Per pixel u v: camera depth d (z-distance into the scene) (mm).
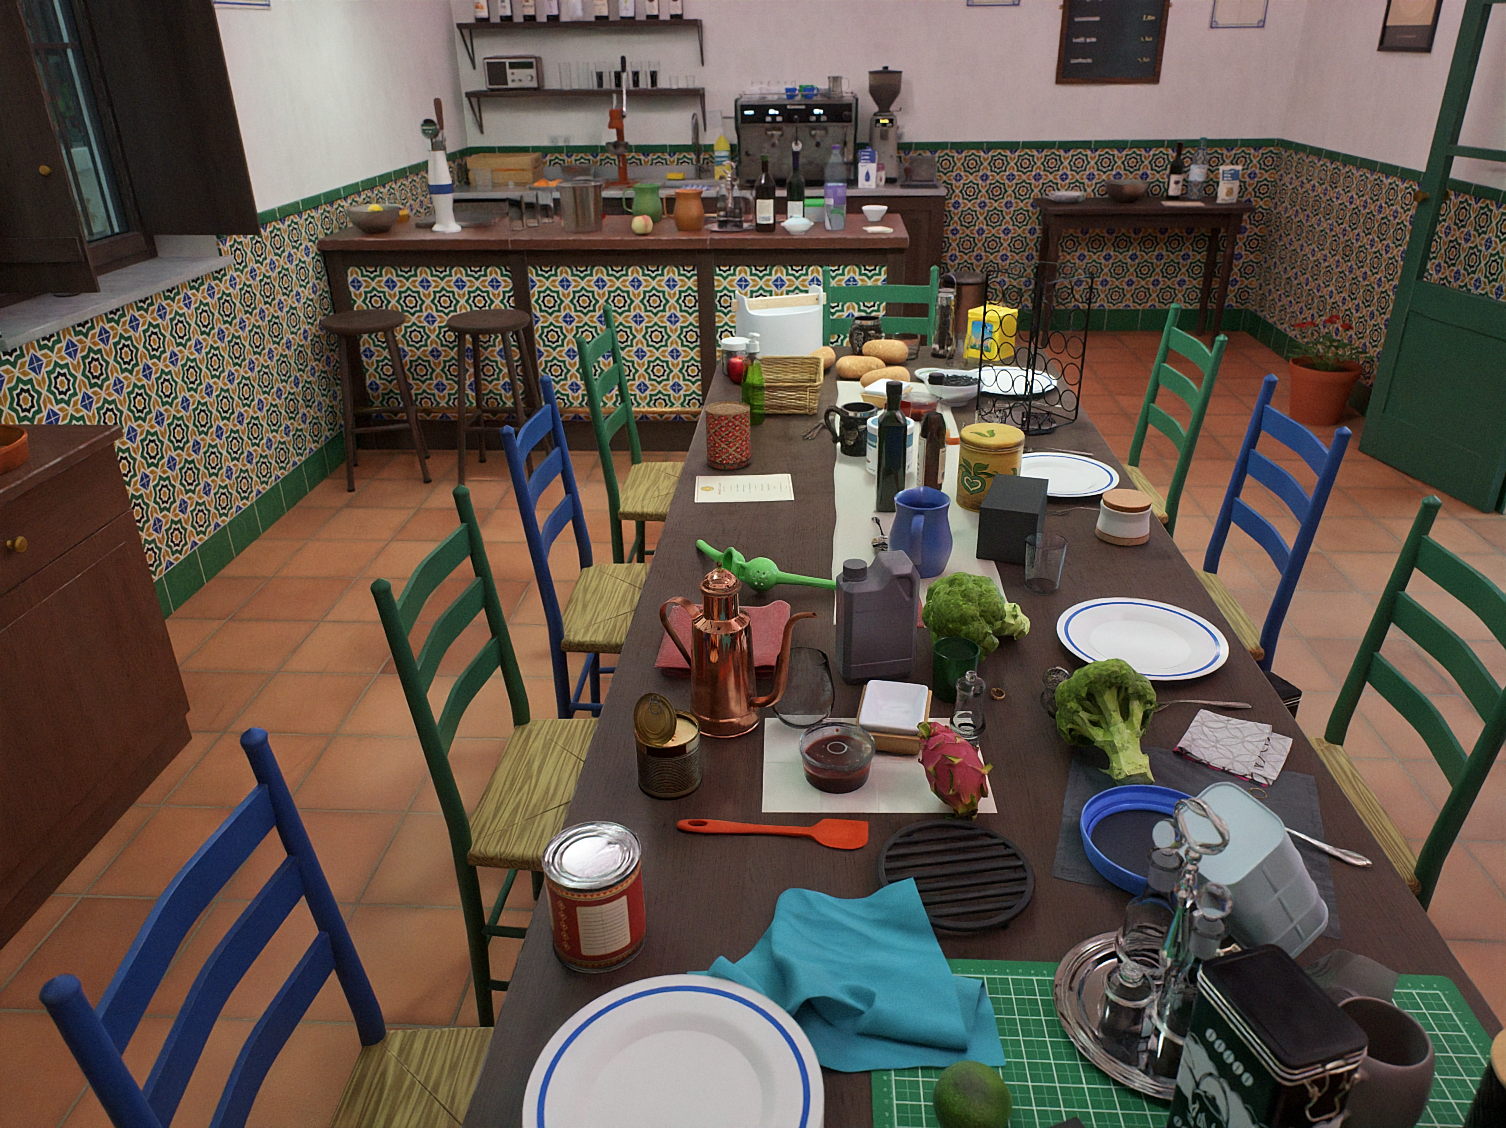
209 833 2488
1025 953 1155
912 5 5822
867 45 5919
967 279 6136
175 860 2407
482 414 4524
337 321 4206
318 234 4411
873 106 6052
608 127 5780
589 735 2042
